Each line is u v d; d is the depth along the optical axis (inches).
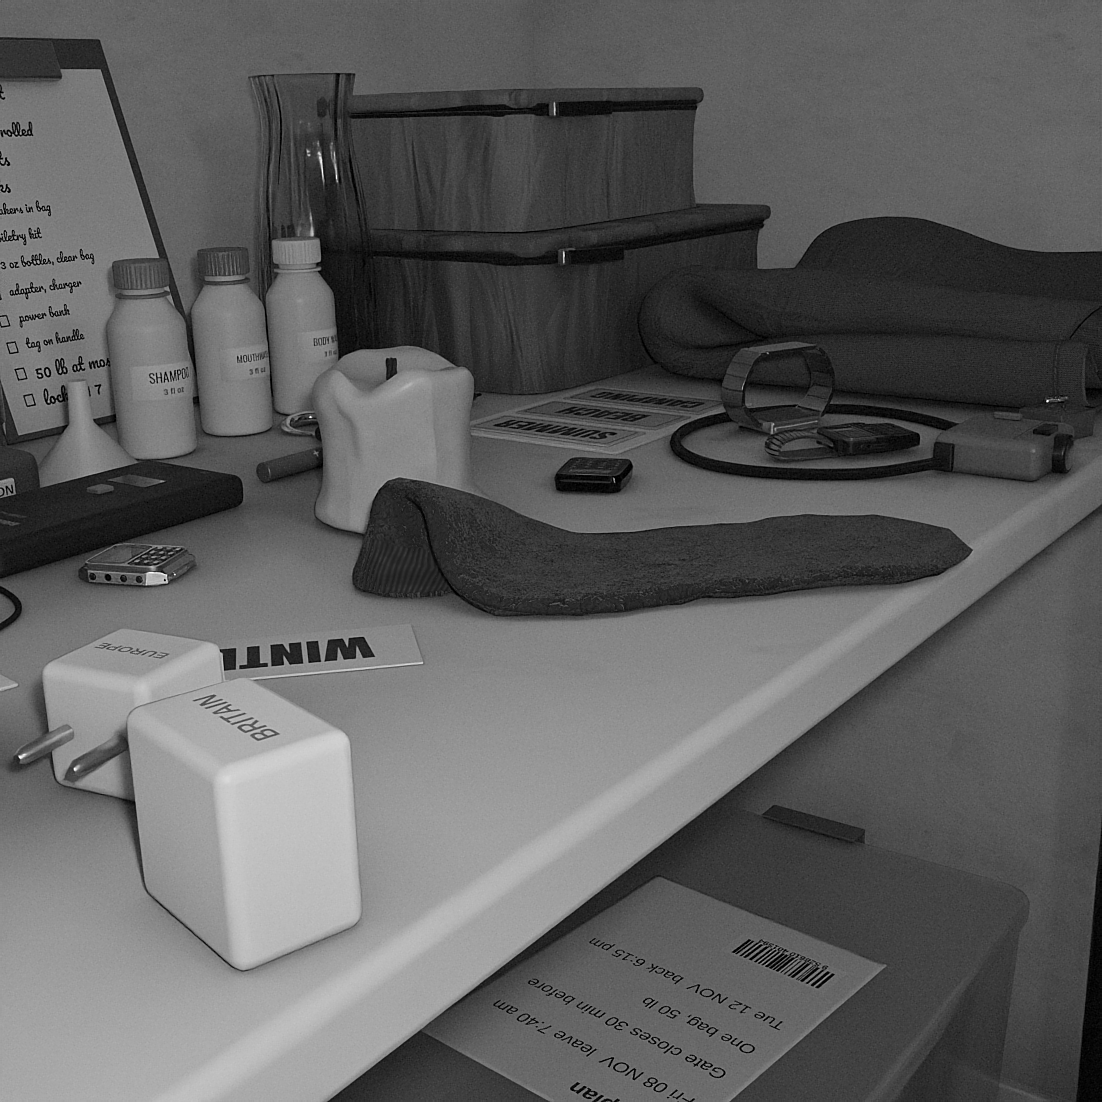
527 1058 39.78
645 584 22.15
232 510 27.88
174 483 27.38
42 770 17.03
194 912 13.28
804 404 34.22
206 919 13.09
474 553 22.58
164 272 31.44
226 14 40.86
